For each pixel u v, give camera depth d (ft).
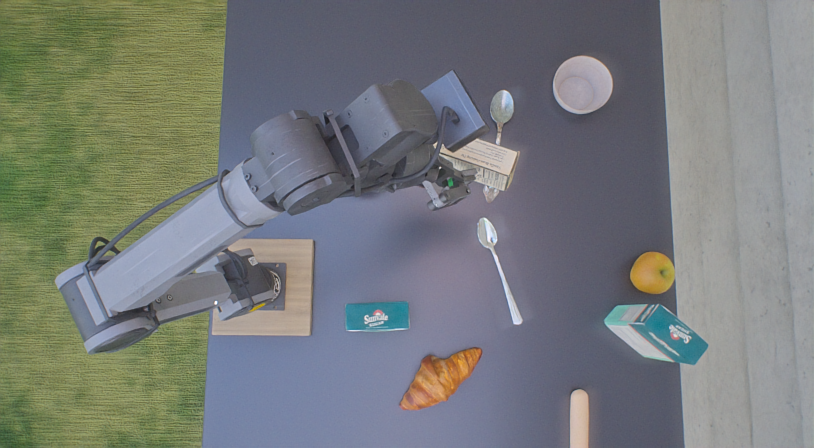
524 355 3.365
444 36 3.639
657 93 3.597
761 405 4.212
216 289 2.655
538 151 3.539
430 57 3.618
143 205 6.200
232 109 3.560
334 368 3.346
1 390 5.918
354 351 3.361
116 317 1.959
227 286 2.723
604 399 3.334
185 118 6.340
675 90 5.620
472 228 3.468
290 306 3.335
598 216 3.485
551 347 3.373
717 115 4.887
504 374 3.349
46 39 6.455
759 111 4.311
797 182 3.857
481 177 2.529
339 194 1.775
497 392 3.335
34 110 6.338
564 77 3.570
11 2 6.514
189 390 5.933
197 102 6.367
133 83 6.391
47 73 6.399
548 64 3.618
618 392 3.340
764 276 4.216
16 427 5.868
